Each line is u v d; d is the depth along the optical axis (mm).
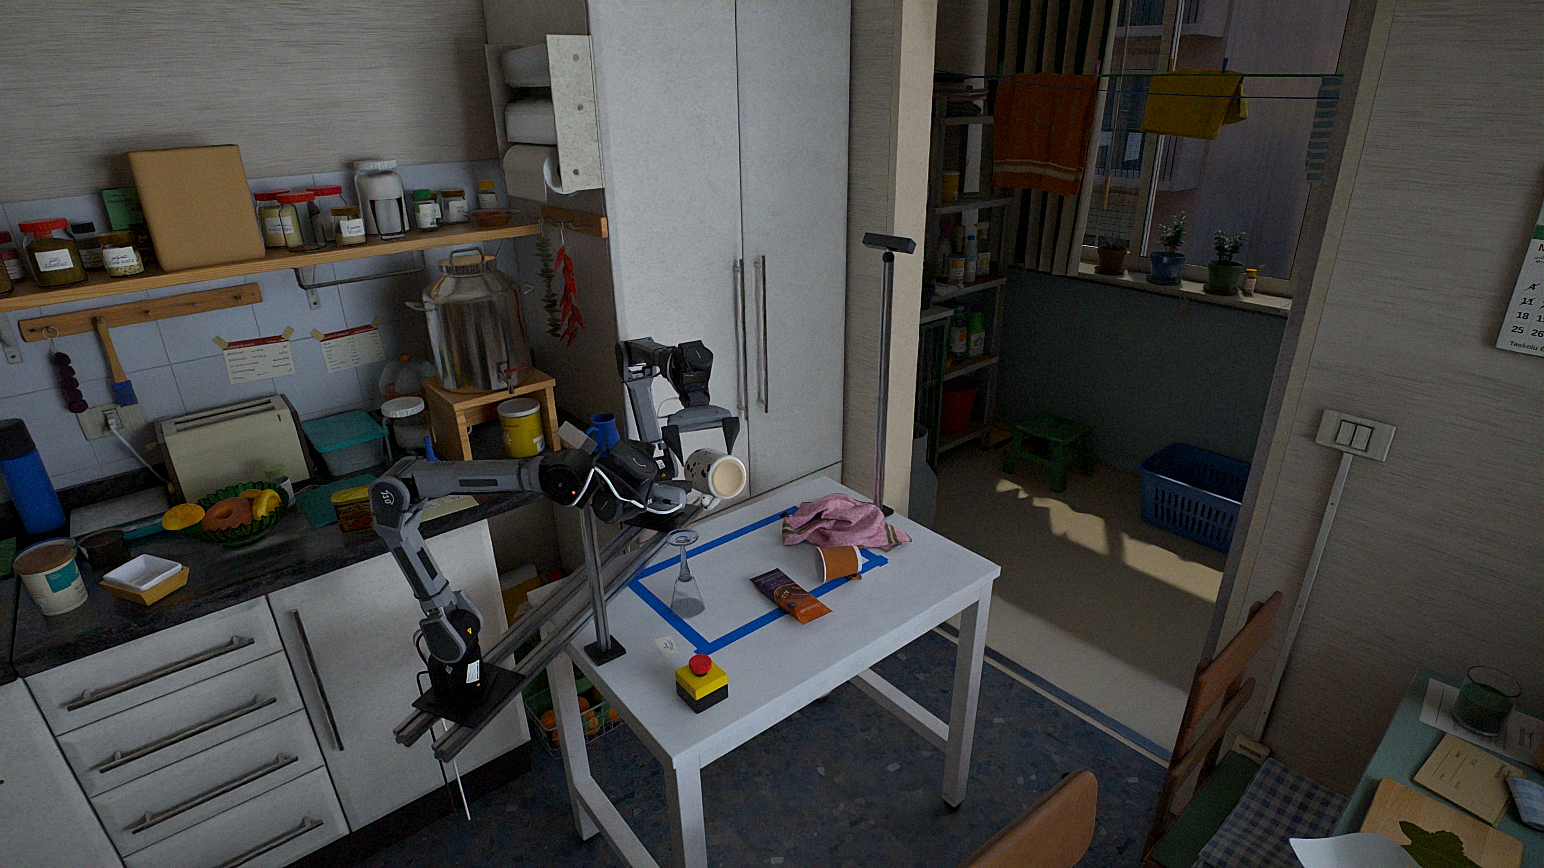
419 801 1967
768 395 2315
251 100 1747
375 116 1928
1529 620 1323
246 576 1503
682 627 1569
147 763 1466
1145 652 2618
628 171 1801
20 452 1564
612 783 2145
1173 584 2978
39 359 1622
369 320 2058
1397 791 1157
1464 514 1361
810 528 1836
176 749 1496
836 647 1508
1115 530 3353
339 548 1598
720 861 1919
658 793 2113
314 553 1580
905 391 2470
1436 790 1166
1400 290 1348
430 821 2007
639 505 1162
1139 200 3532
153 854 1520
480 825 2015
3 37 1438
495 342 1830
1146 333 3593
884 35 2046
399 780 1854
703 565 1776
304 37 1777
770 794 2108
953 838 1971
